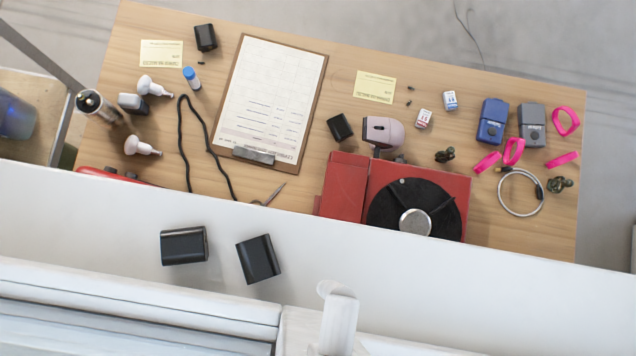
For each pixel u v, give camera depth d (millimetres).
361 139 1104
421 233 981
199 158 1070
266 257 596
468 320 632
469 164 1111
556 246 1091
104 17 2014
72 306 508
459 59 2092
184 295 518
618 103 2106
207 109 1092
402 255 641
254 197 1063
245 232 632
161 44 1111
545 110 1149
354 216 982
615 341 640
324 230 640
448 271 642
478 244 1079
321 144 1095
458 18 2127
